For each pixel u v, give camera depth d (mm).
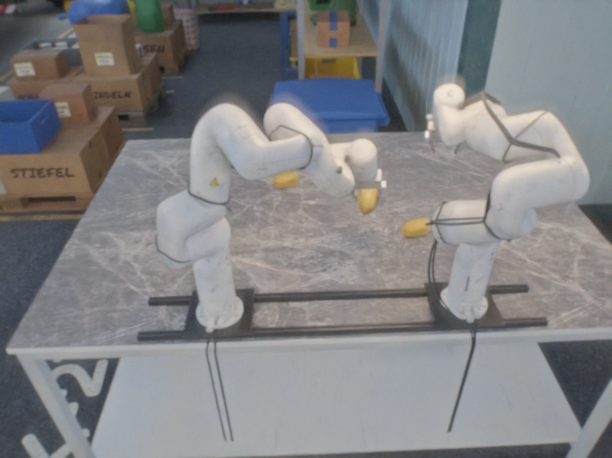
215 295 1242
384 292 1402
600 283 1446
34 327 1338
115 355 1321
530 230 944
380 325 1304
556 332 1310
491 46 2528
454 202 1079
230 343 1291
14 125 3016
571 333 1315
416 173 1985
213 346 1296
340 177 1171
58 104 3442
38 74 4269
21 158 3162
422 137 2250
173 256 1089
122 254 1591
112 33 4144
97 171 3413
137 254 1590
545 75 2637
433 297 1374
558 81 2652
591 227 1672
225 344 1293
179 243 1048
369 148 1231
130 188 1925
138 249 1611
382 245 1609
